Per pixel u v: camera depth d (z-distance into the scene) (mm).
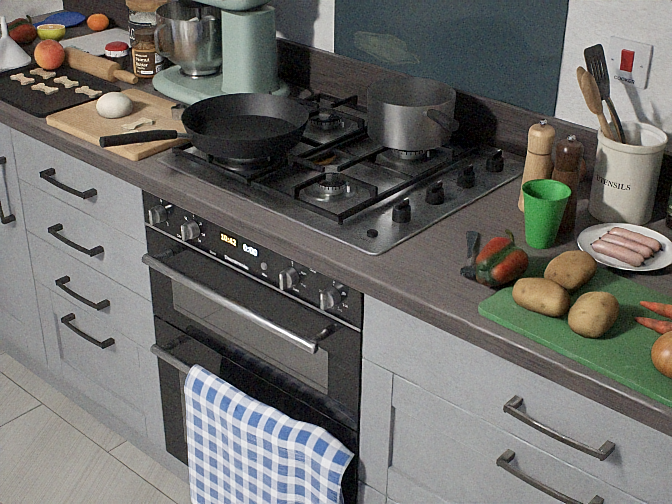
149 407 2339
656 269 1651
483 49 2039
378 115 1948
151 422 2361
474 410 1593
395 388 1706
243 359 1989
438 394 1637
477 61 2061
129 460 2562
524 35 1960
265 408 1908
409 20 2142
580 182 1951
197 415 2041
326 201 1846
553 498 1559
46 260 2426
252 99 2097
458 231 1762
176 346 2127
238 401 1938
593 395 1388
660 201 1876
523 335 1470
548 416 1489
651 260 1666
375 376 1731
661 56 1787
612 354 1413
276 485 1929
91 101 2264
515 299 1499
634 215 1773
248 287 1887
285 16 2404
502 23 1985
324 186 1859
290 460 1879
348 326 1734
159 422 2333
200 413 2029
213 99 2073
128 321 2256
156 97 2291
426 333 1604
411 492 1782
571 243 1728
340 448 1828
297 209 1817
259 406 1915
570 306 1525
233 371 2030
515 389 1515
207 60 2301
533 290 1479
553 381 1430
